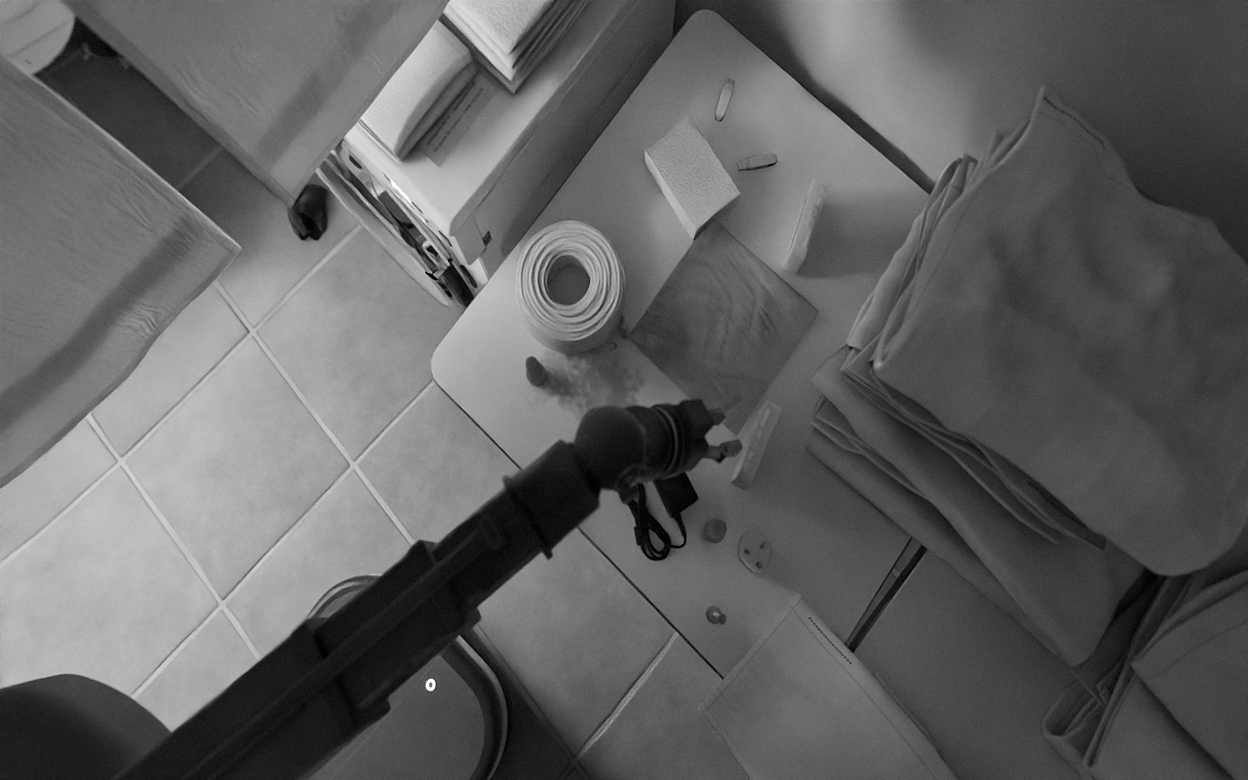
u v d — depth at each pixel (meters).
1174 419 0.717
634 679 1.696
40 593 1.738
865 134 1.182
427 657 0.651
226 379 1.832
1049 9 0.826
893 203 1.118
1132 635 0.891
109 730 0.767
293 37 0.747
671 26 1.257
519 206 1.148
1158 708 0.818
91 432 1.808
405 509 1.771
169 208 0.788
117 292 0.824
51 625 1.724
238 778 0.600
